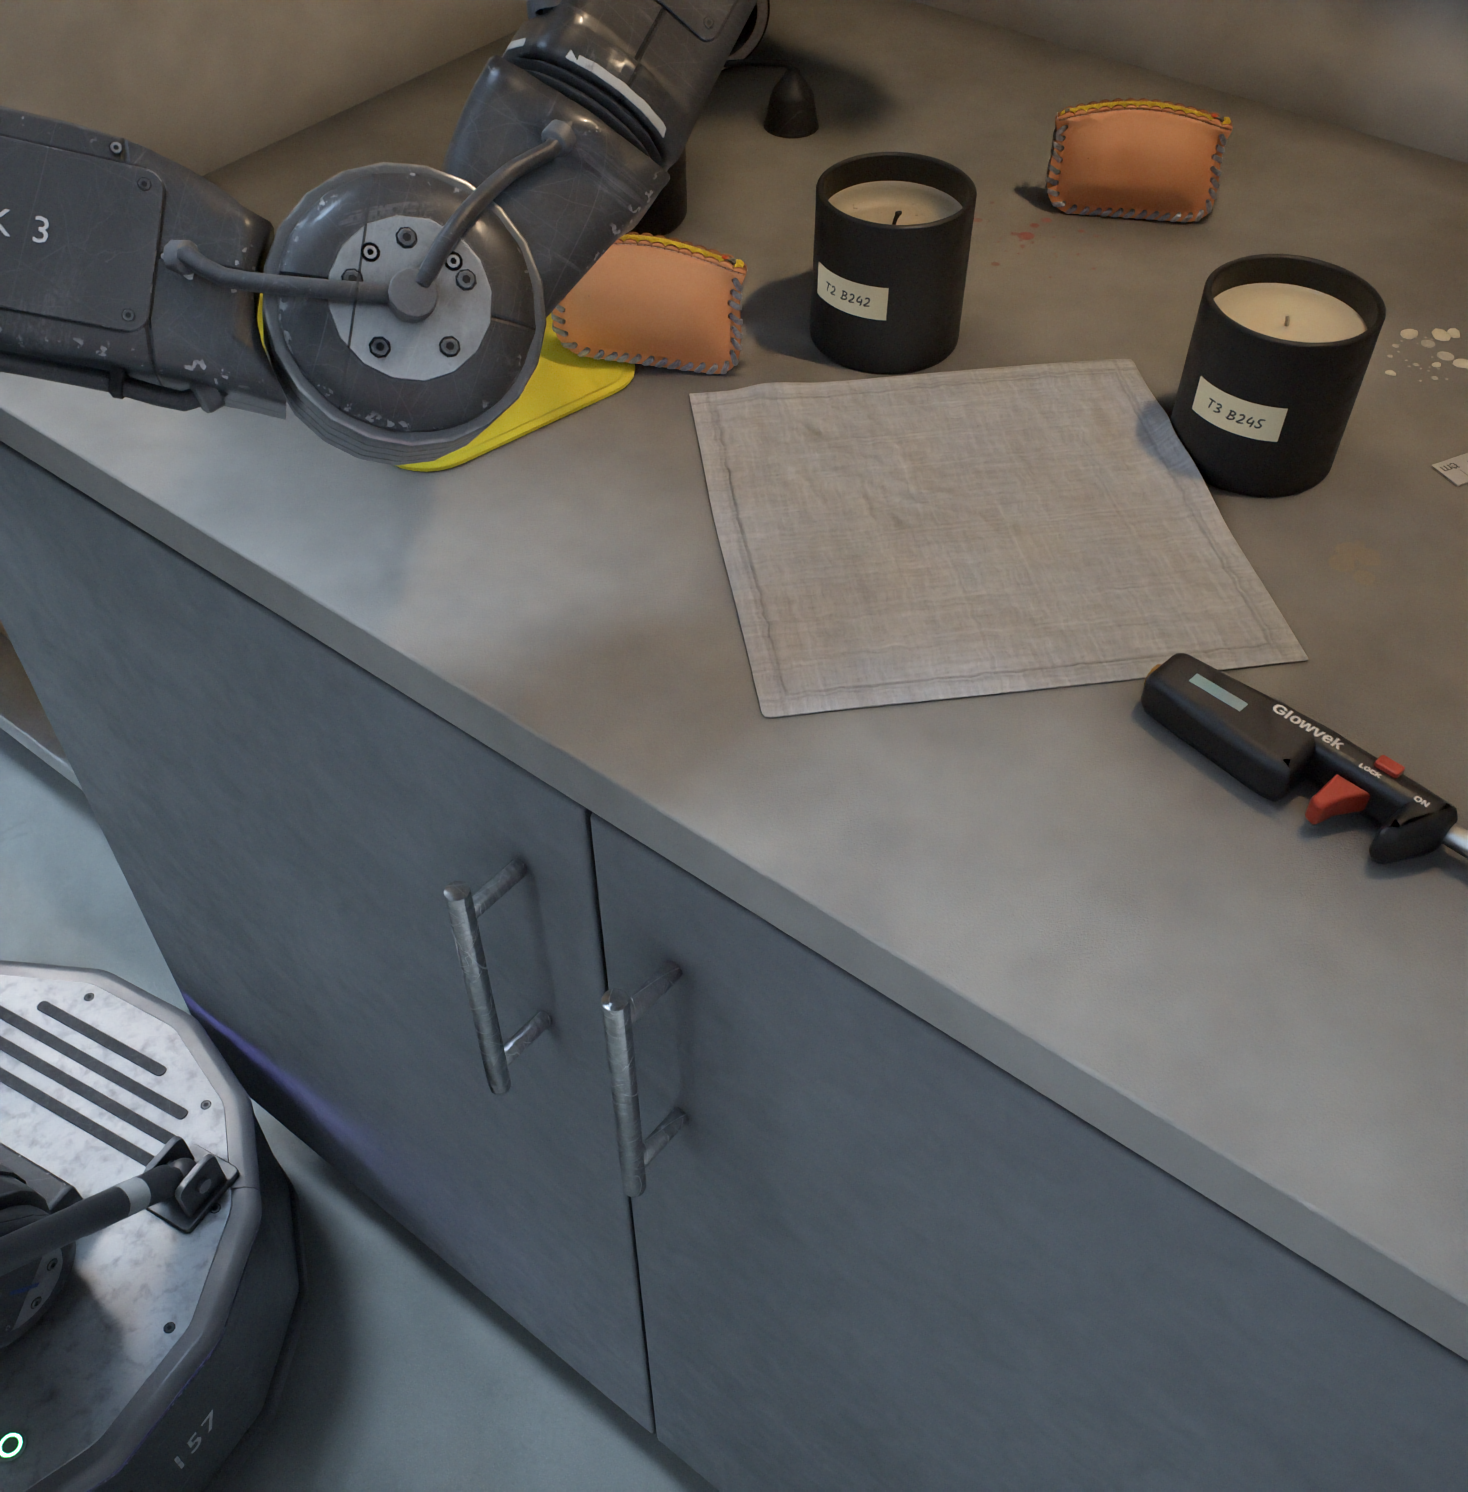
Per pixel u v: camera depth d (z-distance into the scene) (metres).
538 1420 1.305
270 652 0.741
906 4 1.116
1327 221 0.898
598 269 0.751
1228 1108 0.499
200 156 0.929
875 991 0.571
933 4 1.112
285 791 0.846
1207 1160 0.496
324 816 0.830
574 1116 0.864
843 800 0.590
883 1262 0.712
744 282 0.851
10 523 0.869
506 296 0.498
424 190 0.488
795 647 0.647
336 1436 1.296
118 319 0.476
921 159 0.777
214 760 0.891
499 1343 1.350
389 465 0.737
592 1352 1.159
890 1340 0.764
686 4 0.524
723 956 0.629
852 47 1.065
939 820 0.583
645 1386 1.121
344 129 0.980
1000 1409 0.728
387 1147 1.183
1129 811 0.587
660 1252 0.912
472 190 0.500
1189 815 0.585
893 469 0.732
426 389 0.493
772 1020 0.636
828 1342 0.822
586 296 0.760
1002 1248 0.627
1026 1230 0.605
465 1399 1.317
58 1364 1.089
